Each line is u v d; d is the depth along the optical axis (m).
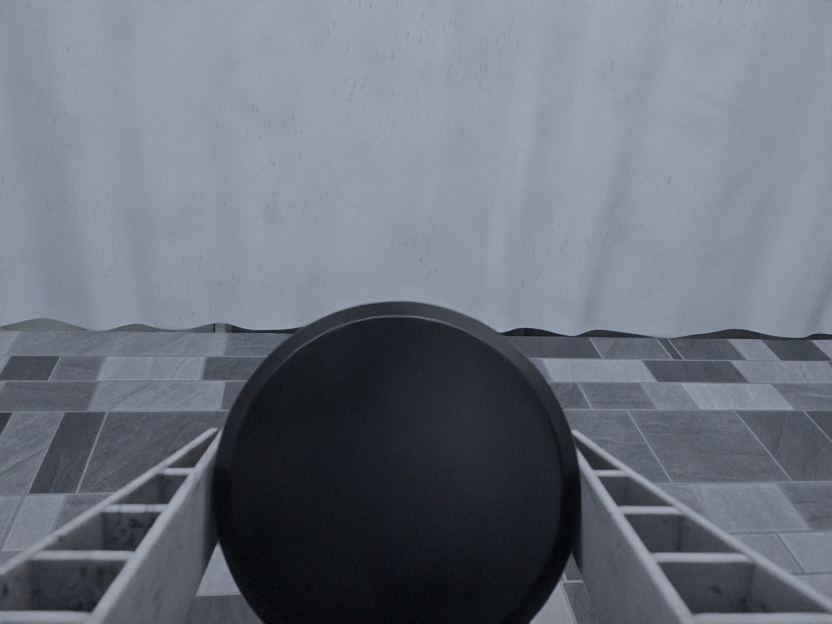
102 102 0.674
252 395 0.134
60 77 0.649
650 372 0.788
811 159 0.787
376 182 0.742
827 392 0.784
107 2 0.635
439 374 0.134
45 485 0.574
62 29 0.631
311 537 0.129
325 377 0.134
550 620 0.504
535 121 0.722
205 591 0.501
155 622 0.105
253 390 0.135
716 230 0.801
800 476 0.660
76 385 0.687
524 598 0.127
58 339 0.750
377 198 0.750
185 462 0.138
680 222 0.789
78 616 0.087
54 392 0.675
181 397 0.683
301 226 0.753
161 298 0.766
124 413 0.657
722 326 0.881
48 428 0.632
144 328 1.396
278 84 0.679
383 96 0.701
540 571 0.128
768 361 0.829
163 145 0.691
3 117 0.679
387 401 0.133
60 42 0.635
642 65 0.706
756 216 0.812
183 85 0.674
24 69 0.653
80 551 0.102
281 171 0.718
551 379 0.760
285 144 0.707
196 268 0.761
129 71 0.659
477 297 0.825
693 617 0.089
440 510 0.130
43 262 0.750
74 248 0.728
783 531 0.598
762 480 0.651
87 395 0.675
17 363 0.709
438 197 0.743
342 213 0.761
